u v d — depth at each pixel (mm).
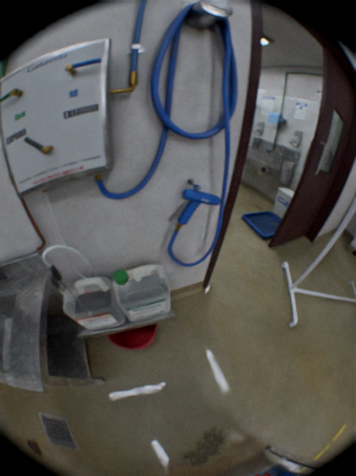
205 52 193
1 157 181
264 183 2479
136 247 669
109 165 296
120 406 526
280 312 1033
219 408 557
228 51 164
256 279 1272
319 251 1621
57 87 113
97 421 406
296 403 475
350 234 2010
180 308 1059
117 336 764
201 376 719
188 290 1143
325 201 1388
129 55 162
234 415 510
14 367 179
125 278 430
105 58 109
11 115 89
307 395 494
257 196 2630
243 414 506
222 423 475
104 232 552
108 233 563
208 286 1207
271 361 758
